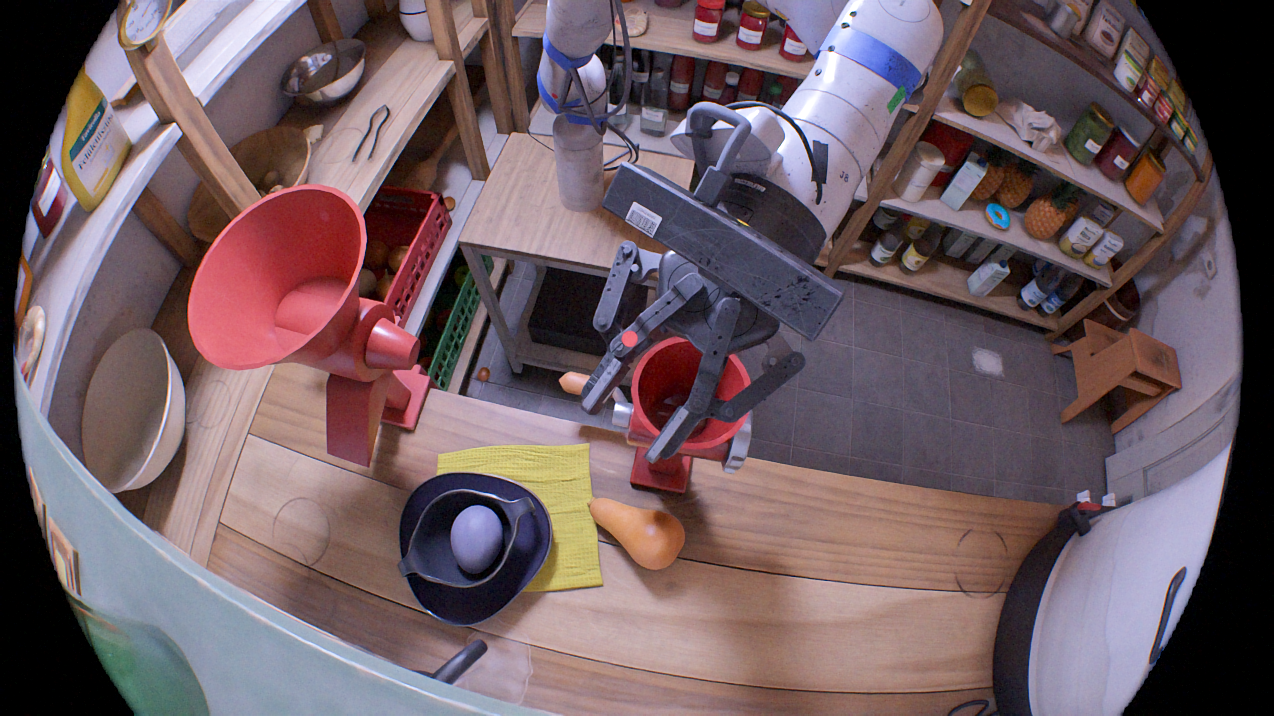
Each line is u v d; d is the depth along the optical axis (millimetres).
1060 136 1149
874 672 521
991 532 595
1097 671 305
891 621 549
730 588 571
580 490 616
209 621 122
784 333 1719
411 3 926
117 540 127
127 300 624
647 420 389
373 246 1167
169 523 552
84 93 237
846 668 525
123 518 133
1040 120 1036
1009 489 1483
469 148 1245
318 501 593
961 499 618
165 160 640
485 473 591
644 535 537
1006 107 1133
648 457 296
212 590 128
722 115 228
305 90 917
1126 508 437
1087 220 1238
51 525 112
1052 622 428
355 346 429
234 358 346
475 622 516
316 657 123
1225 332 842
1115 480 1414
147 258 657
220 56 438
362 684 121
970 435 1571
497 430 647
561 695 510
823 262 1733
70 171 268
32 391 241
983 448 1550
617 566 580
